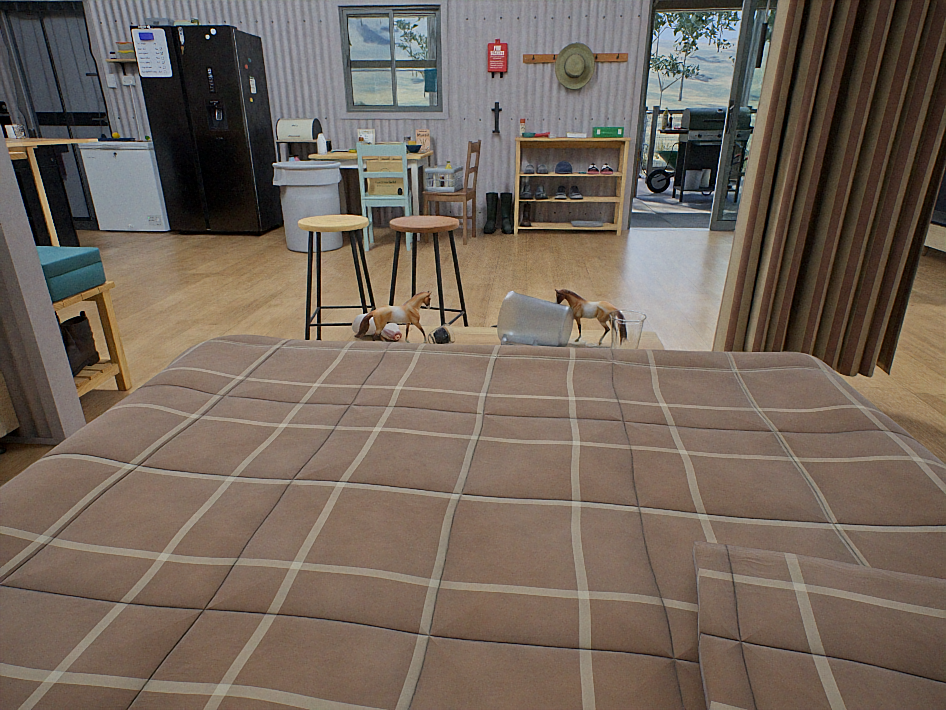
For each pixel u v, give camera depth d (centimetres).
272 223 597.5
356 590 67.3
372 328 176.0
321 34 558.9
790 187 199.0
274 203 600.9
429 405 110.2
